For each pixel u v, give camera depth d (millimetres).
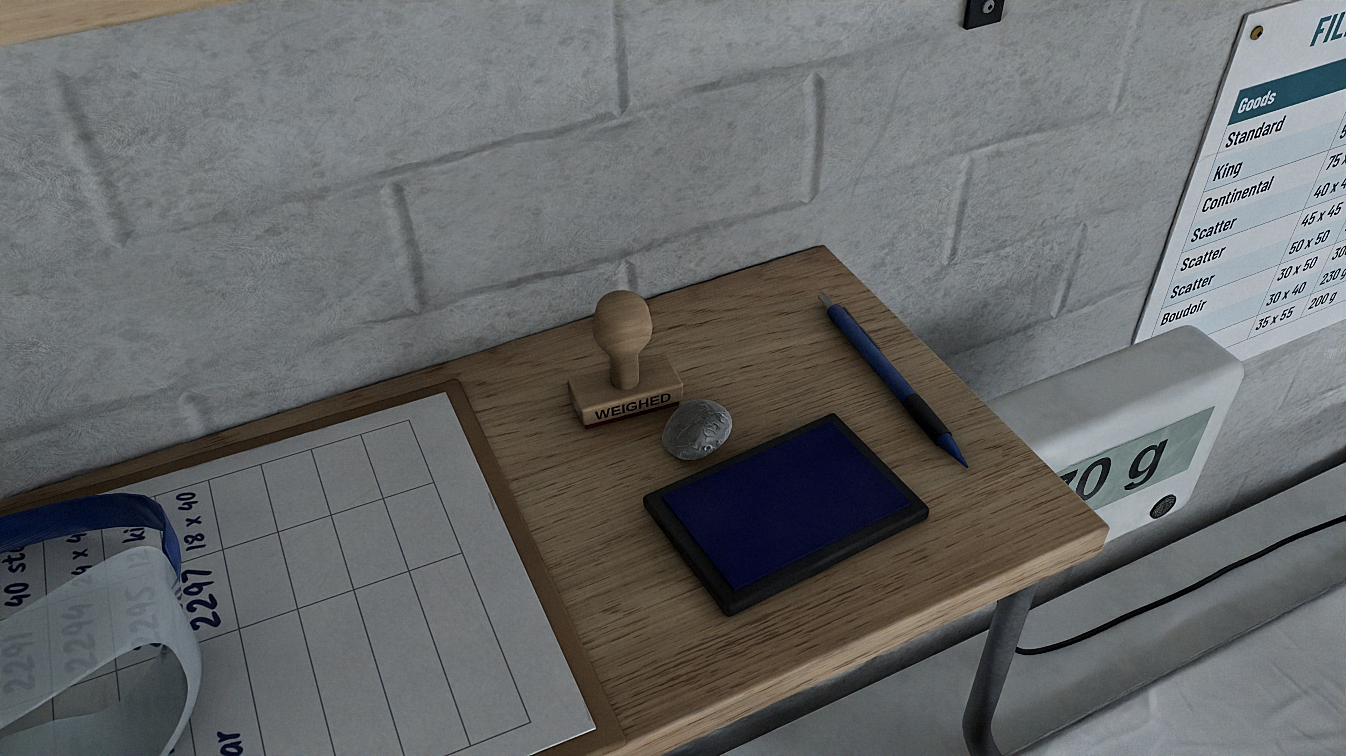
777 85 599
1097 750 933
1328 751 932
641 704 456
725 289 654
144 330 519
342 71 487
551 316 626
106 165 466
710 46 565
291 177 506
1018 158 723
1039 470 549
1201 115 783
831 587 498
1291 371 1097
